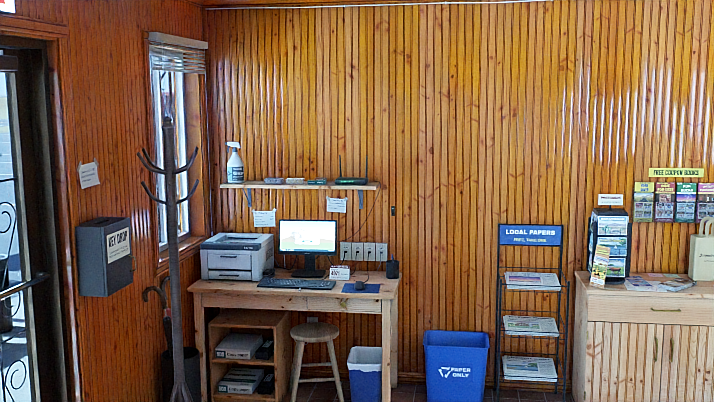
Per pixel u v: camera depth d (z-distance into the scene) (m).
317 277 4.299
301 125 4.424
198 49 4.337
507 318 4.292
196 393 3.782
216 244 4.228
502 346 4.440
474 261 4.385
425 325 4.496
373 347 4.370
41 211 2.908
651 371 3.885
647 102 4.089
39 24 2.700
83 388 3.072
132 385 3.555
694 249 4.018
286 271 4.474
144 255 3.667
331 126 4.398
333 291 4.012
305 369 4.659
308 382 4.597
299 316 4.620
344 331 4.586
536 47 4.138
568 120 4.172
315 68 4.357
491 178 4.292
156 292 3.818
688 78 4.037
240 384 4.313
